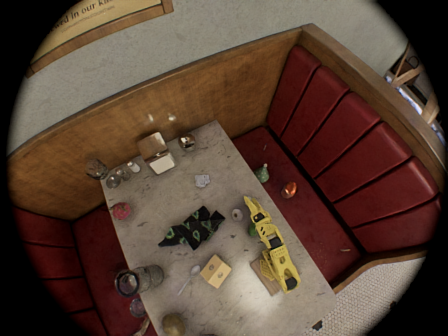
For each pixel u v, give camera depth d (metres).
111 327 0.856
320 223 1.093
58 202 0.898
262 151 1.296
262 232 0.590
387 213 0.783
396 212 0.742
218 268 0.620
